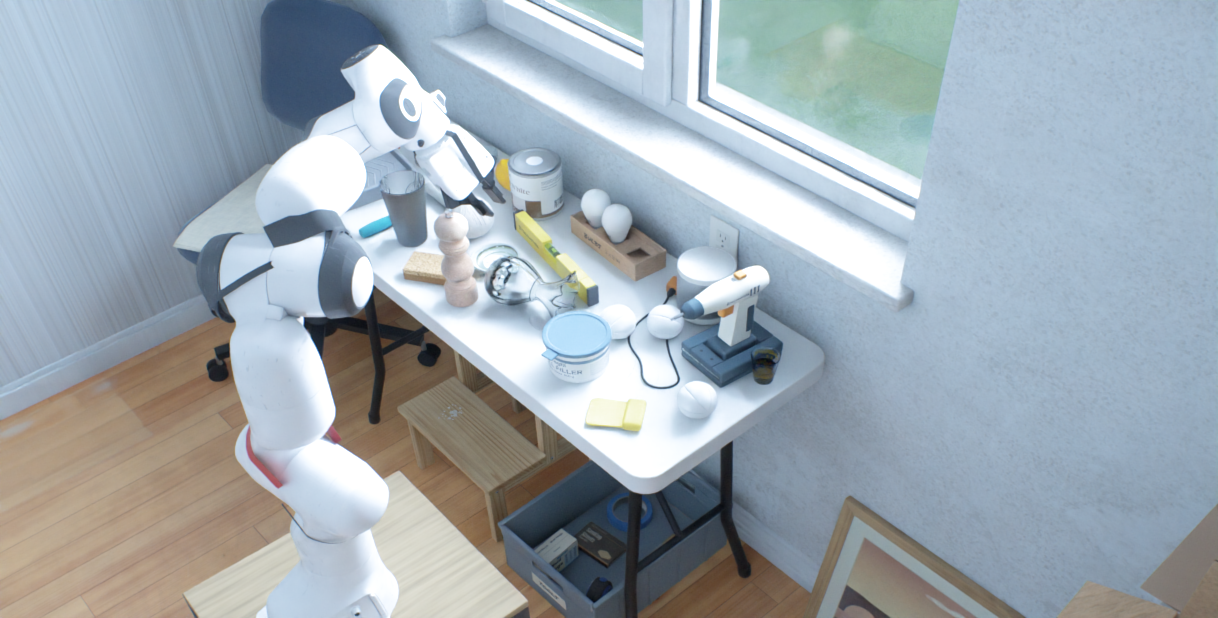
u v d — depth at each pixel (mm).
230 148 3020
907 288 1802
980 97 1516
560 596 2429
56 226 2811
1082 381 1634
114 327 3081
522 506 2505
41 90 2606
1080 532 1795
